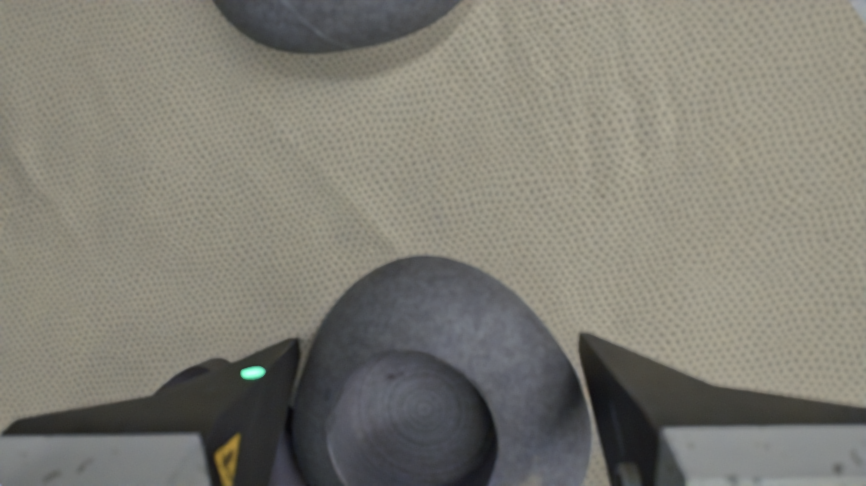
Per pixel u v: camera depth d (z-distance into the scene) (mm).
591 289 166
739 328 161
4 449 97
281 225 179
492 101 167
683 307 163
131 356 191
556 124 164
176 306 187
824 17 152
